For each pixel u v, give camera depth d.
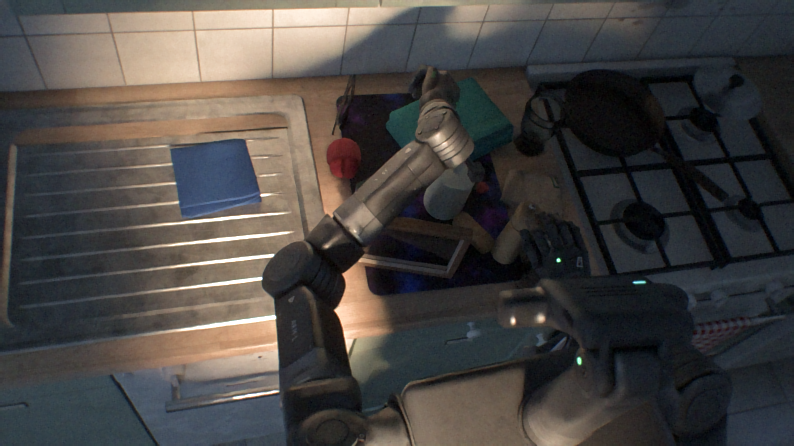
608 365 0.551
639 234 1.476
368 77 1.540
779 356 2.298
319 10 1.349
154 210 1.288
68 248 1.221
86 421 1.472
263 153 1.395
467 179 1.283
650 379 0.552
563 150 1.548
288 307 0.924
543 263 1.128
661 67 1.712
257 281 1.254
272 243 1.297
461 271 1.329
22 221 1.231
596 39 1.613
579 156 1.589
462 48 1.539
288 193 1.358
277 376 1.442
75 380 1.226
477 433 0.711
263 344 1.193
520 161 1.496
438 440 0.701
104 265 1.217
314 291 0.971
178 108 1.405
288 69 1.476
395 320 1.259
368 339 1.376
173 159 1.322
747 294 1.604
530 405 0.703
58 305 1.168
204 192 1.300
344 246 1.000
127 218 1.270
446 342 1.502
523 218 1.219
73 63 1.330
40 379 1.107
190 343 1.171
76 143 1.330
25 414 1.350
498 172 1.471
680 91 1.758
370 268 1.298
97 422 1.495
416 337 1.431
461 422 0.714
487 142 1.454
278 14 1.335
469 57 1.571
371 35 1.441
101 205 1.274
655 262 1.477
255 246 1.288
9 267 1.185
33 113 1.339
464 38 1.511
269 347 1.206
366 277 1.292
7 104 1.342
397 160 1.025
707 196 1.597
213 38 1.353
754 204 1.576
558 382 0.658
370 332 1.252
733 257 1.468
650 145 1.545
